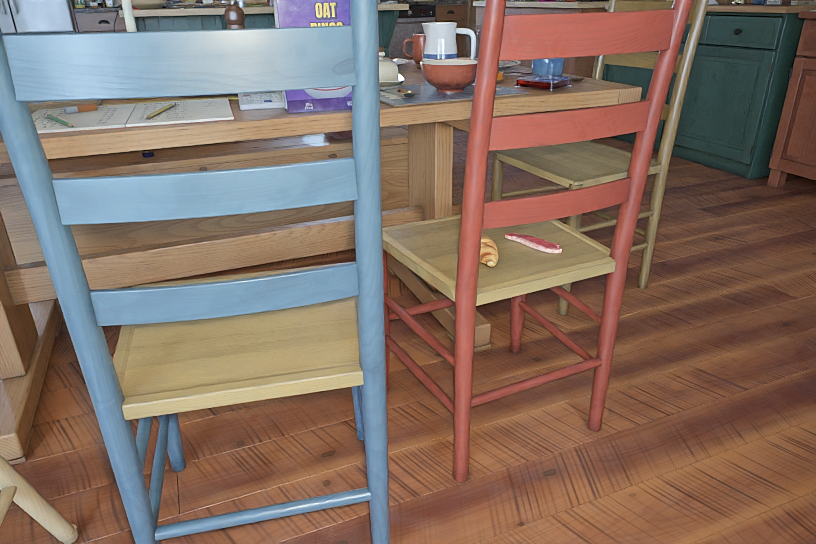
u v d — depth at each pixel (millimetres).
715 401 1553
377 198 767
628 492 1275
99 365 789
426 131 1793
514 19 890
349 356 940
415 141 1886
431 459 1375
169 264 1677
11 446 1361
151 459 1389
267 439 1446
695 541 1160
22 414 1424
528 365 1715
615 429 1459
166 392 859
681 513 1222
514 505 1248
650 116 1109
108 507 1260
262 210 726
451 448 1407
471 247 1060
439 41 1585
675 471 1329
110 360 805
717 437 1428
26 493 1065
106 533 1199
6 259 1567
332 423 1496
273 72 646
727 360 1723
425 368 1710
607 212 2891
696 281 2192
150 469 1360
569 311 2001
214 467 1362
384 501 1015
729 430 1450
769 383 1620
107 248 2144
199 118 1169
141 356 949
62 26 5317
